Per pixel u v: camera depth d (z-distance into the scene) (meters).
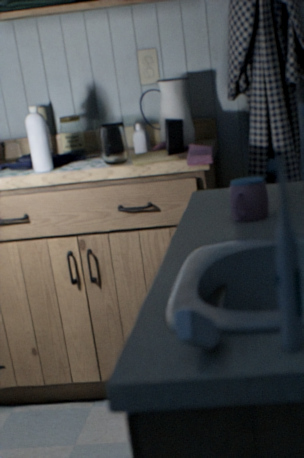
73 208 2.804
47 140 2.759
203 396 1.046
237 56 2.881
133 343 1.178
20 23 3.014
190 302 1.279
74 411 3.117
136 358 1.124
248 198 1.771
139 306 2.929
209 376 1.039
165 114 2.937
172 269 1.511
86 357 3.027
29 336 3.011
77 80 3.079
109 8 2.969
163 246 2.832
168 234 2.814
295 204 1.899
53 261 2.887
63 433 2.954
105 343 2.998
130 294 2.913
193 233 1.750
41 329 2.996
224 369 1.055
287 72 2.884
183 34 2.986
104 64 3.048
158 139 3.122
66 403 3.192
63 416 3.087
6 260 2.899
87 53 3.038
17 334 3.012
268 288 1.573
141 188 2.757
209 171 2.927
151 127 3.106
